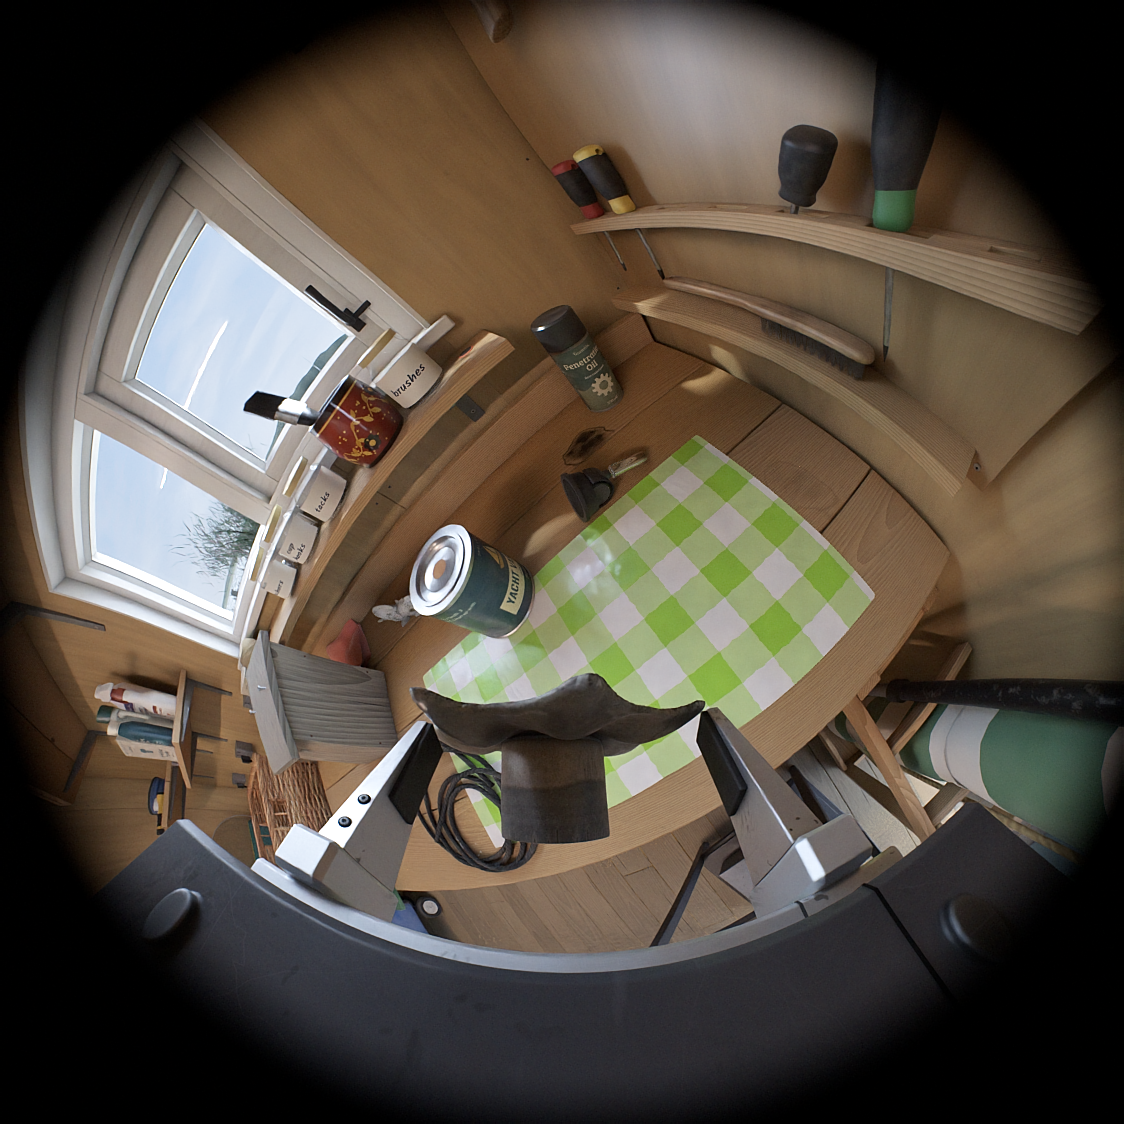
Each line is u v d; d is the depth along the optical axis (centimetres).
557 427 52.8
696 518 35.8
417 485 53.3
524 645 40.7
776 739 23.9
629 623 35.4
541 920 87.7
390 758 6.6
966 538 15.9
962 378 8.0
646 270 33.0
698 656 30.7
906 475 22.4
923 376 11.6
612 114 8.2
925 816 13.5
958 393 9.1
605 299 43.6
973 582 16.4
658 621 33.9
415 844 36.7
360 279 26.0
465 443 52.7
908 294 7.8
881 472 26.8
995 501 10.3
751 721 25.8
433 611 33.3
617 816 27.7
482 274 32.6
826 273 12.9
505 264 32.7
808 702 23.6
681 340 46.5
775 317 20.2
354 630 61.1
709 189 12.7
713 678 29.1
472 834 33.6
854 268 10.1
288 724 28.1
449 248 27.0
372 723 43.6
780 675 26.0
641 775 28.5
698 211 13.8
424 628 51.2
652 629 33.9
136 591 22.4
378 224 18.6
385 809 5.2
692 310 29.8
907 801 16.4
